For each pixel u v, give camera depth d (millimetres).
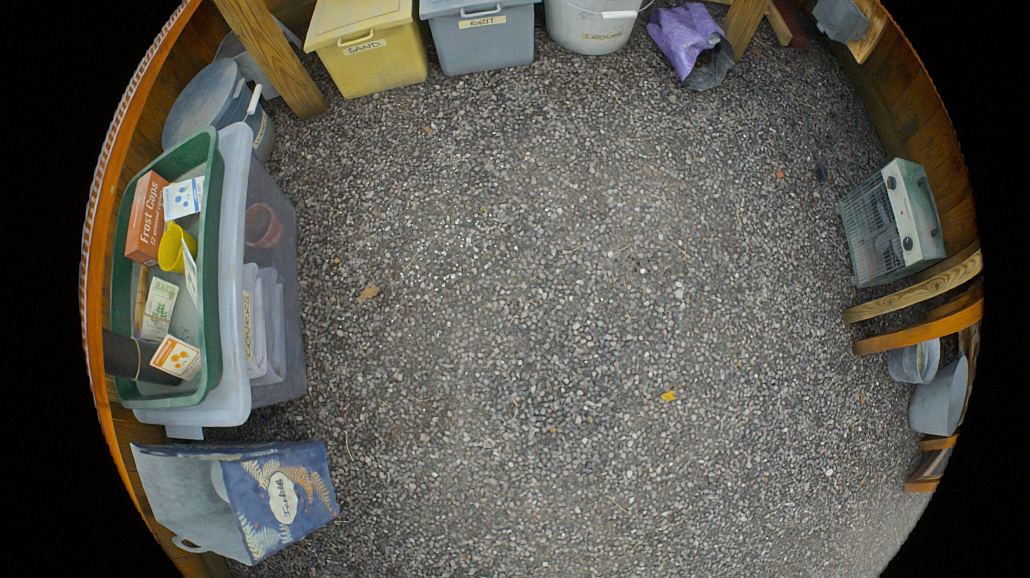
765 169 1040
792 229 1005
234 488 522
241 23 632
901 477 836
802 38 1087
